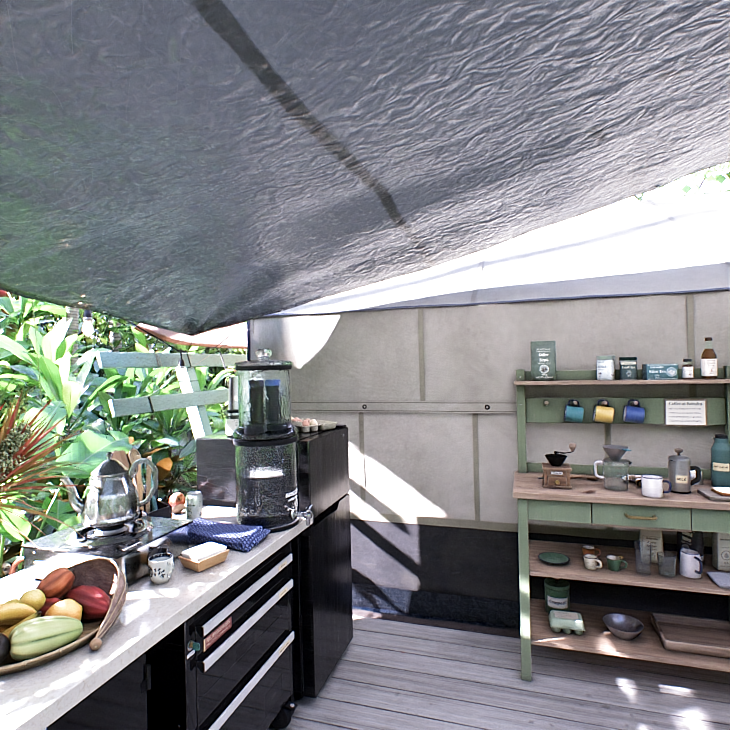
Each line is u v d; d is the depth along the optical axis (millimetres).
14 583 1477
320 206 1939
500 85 1353
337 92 1180
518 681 2312
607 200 2664
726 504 2050
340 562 2484
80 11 830
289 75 1082
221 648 1556
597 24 1183
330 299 3357
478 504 2848
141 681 1279
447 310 2893
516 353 2770
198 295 2539
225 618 1621
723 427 2489
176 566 1576
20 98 976
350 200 1943
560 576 2273
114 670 1084
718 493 2121
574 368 2689
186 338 3318
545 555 2478
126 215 1611
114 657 1086
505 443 2810
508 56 1228
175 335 3210
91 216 1563
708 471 2459
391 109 1318
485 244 2855
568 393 2699
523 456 2693
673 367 2415
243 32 943
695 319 2518
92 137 1152
